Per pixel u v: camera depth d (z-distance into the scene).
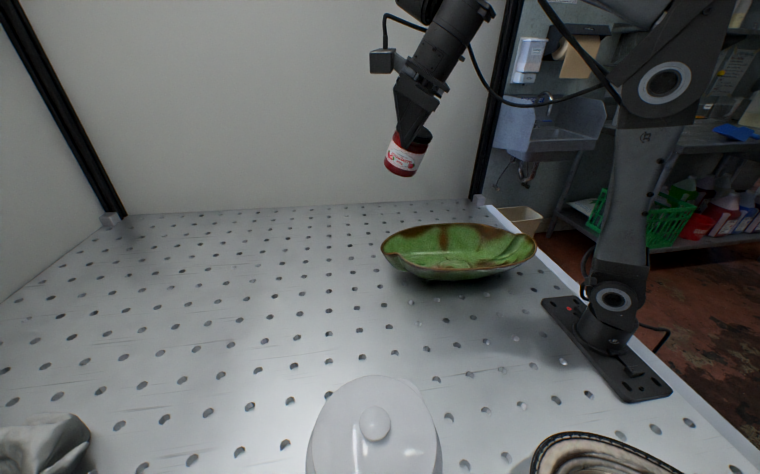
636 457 0.295
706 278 1.933
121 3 0.574
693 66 0.265
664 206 1.812
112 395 0.380
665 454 0.336
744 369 1.361
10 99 0.550
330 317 0.501
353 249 0.679
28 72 0.584
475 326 0.491
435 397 0.387
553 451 0.298
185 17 0.600
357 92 0.725
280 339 0.460
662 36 0.267
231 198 0.818
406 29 0.671
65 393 0.381
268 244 0.689
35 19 0.567
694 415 0.374
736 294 1.804
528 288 0.575
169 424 0.352
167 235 0.714
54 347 0.440
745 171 2.650
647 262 0.389
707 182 2.102
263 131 0.739
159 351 0.439
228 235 0.720
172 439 0.339
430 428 0.289
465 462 0.330
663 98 0.285
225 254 0.651
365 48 0.678
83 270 0.594
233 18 0.613
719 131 1.498
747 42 1.880
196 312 0.505
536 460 0.289
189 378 0.402
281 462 0.322
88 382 0.395
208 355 0.433
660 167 0.316
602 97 1.892
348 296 0.546
